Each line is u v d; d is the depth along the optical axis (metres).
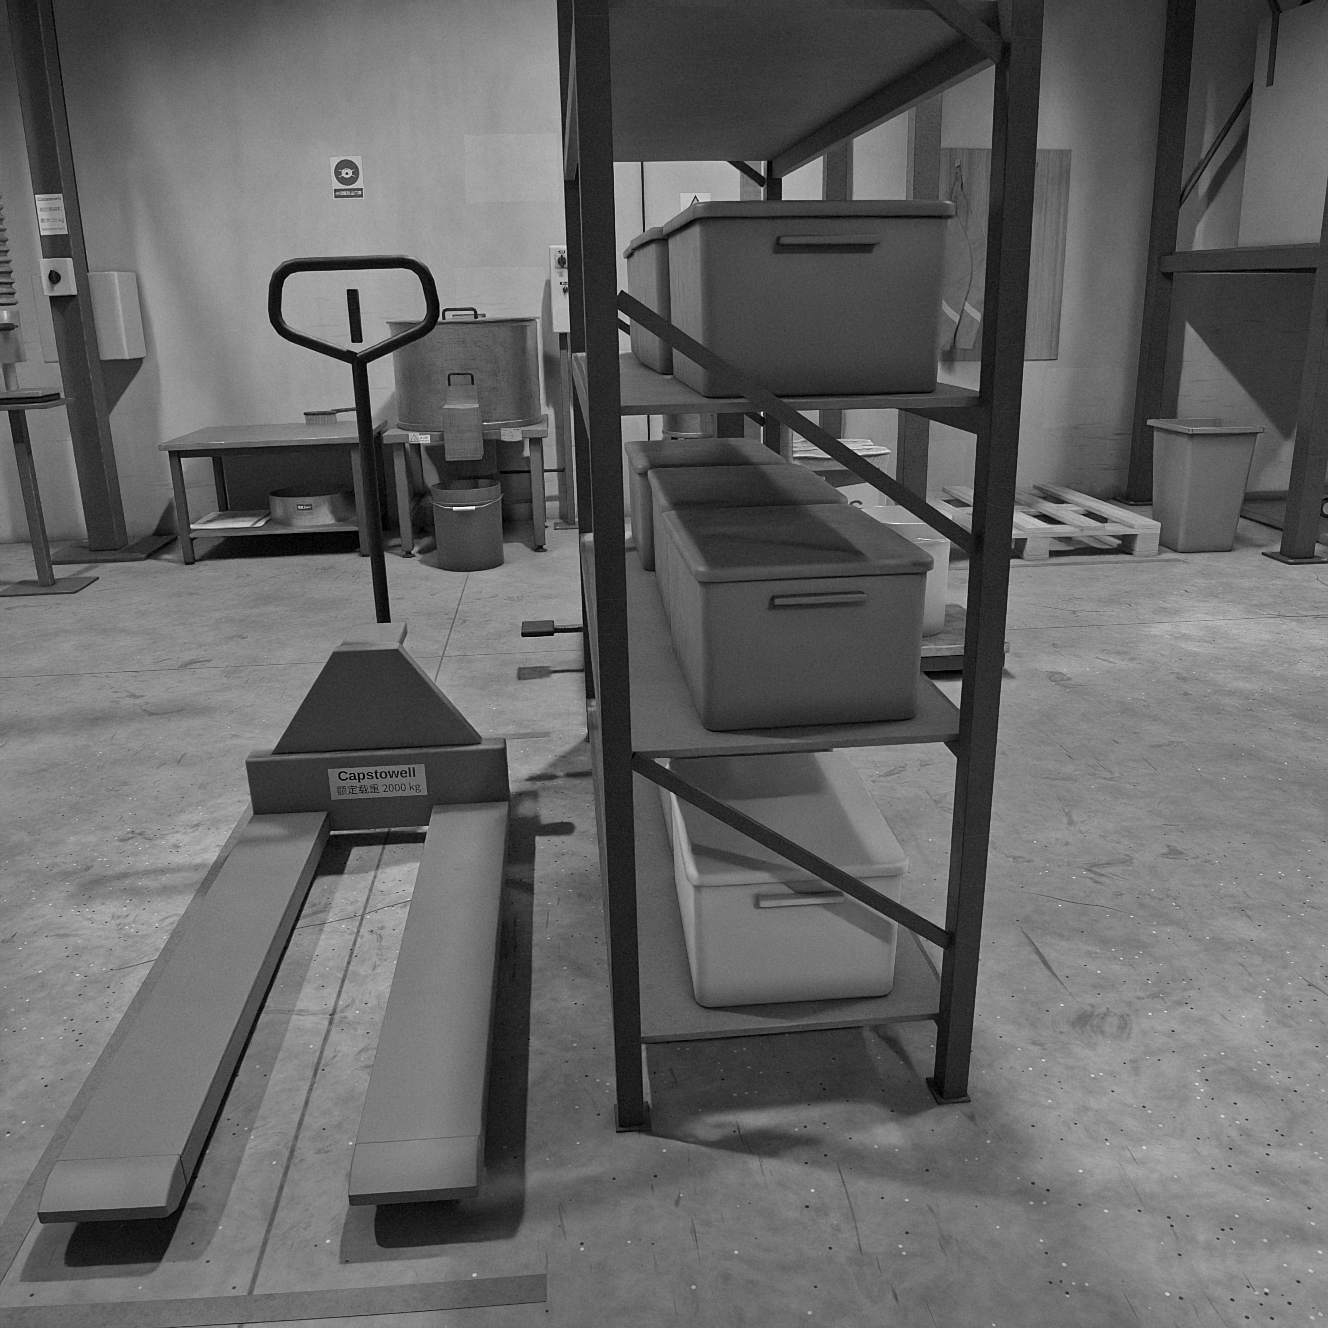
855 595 1.419
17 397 4.357
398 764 2.341
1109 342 5.884
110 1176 1.355
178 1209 1.413
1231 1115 1.535
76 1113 1.586
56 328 4.987
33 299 5.329
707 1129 1.546
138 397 5.517
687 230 1.404
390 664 2.295
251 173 5.255
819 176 5.500
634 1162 1.488
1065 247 5.712
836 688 1.477
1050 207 5.636
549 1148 1.516
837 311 1.328
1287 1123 1.514
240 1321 1.249
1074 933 1.998
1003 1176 1.445
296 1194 1.439
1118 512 5.026
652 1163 1.486
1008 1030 1.738
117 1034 1.765
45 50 4.644
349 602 4.344
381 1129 1.435
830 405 1.315
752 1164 1.480
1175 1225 1.353
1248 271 5.694
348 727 2.327
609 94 1.149
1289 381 6.038
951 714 1.525
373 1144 1.409
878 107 1.697
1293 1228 1.338
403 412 5.019
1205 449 4.700
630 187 5.436
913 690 1.493
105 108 5.105
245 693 3.345
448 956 1.822
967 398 1.327
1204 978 1.851
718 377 1.265
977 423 1.335
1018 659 3.500
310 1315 1.257
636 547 2.538
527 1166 1.484
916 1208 1.398
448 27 5.143
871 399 1.317
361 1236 1.371
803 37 1.318
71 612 4.301
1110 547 4.998
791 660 1.457
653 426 5.802
